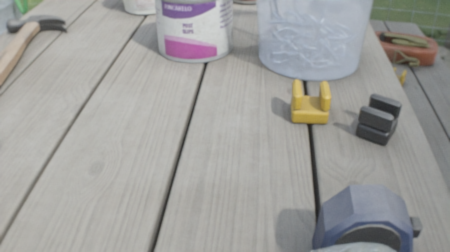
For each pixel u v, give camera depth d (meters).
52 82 0.608
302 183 0.427
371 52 0.680
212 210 0.399
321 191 0.418
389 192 0.312
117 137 0.493
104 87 0.590
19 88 0.596
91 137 0.494
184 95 0.569
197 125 0.512
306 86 0.596
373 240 0.301
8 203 0.403
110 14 0.837
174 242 0.367
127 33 0.750
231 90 0.579
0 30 2.144
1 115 0.537
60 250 0.357
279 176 0.437
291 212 0.395
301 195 0.413
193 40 0.624
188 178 0.436
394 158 0.457
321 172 0.440
